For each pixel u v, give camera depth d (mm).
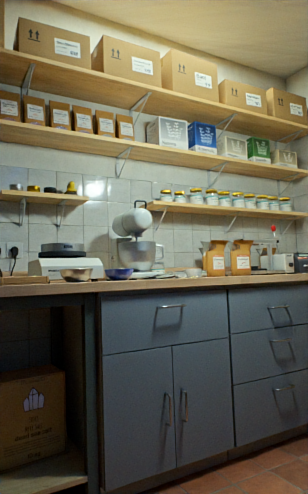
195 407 1711
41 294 1394
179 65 2278
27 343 1965
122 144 2101
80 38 1965
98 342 1547
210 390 1761
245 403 1859
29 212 2028
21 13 2102
